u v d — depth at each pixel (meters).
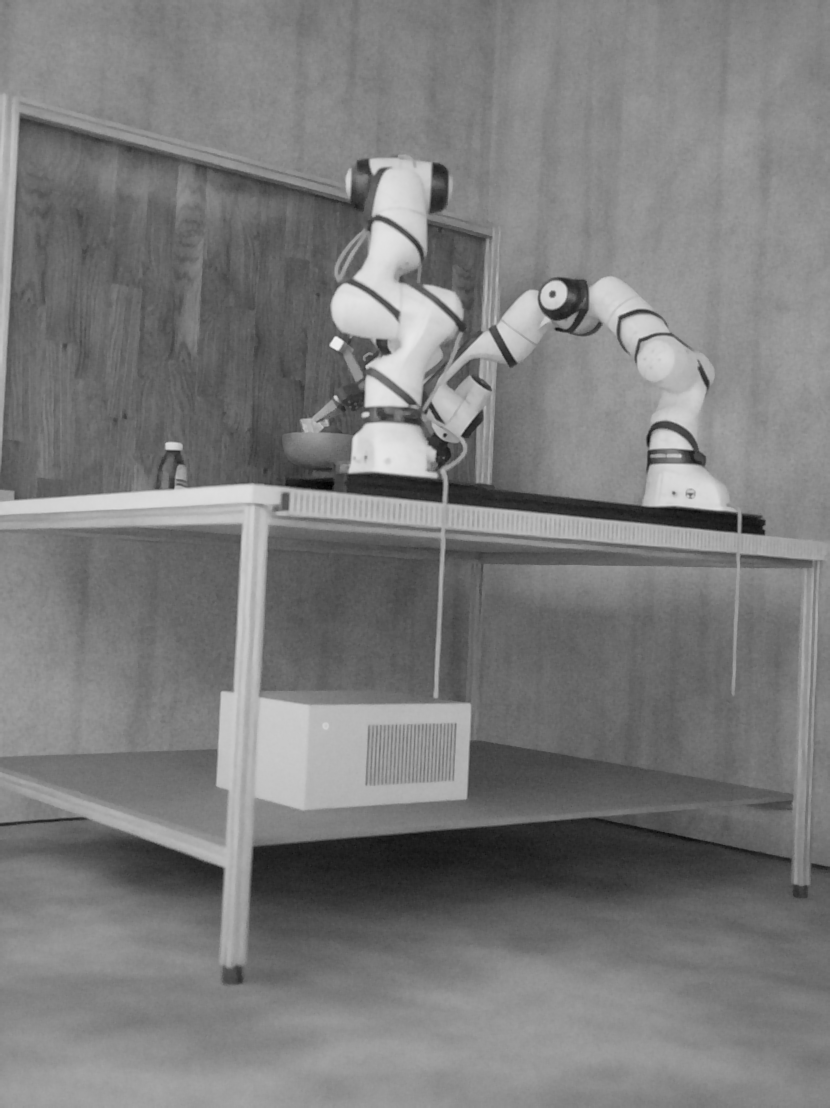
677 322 4.221
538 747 4.574
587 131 4.563
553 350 4.626
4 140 3.406
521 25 4.840
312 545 3.962
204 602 4.192
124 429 3.644
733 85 4.110
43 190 3.508
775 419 3.925
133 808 2.704
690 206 4.209
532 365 4.699
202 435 3.784
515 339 3.414
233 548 4.256
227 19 4.236
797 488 3.856
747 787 3.476
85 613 3.946
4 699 3.796
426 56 4.736
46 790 3.004
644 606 4.257
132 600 4.040
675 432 3.175
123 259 3.641
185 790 2.973
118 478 3.633
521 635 4.666
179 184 3.740
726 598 4.021
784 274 3.931
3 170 3.404
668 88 4.304
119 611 4.013
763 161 4.010
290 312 3.956
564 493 4.548
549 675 4.554
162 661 4.103
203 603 4.190
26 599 3.834
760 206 4.009
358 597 4.562
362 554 4.060
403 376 2.681
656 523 3.015
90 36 3.950
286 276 3.948
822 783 3.742
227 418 3.832
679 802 3.145
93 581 3.961
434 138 4.760
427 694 4.752
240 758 2.379
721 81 4.146
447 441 3.630
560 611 4.532
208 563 4.201
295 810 2.769
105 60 3.980
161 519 2.657
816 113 3.881
